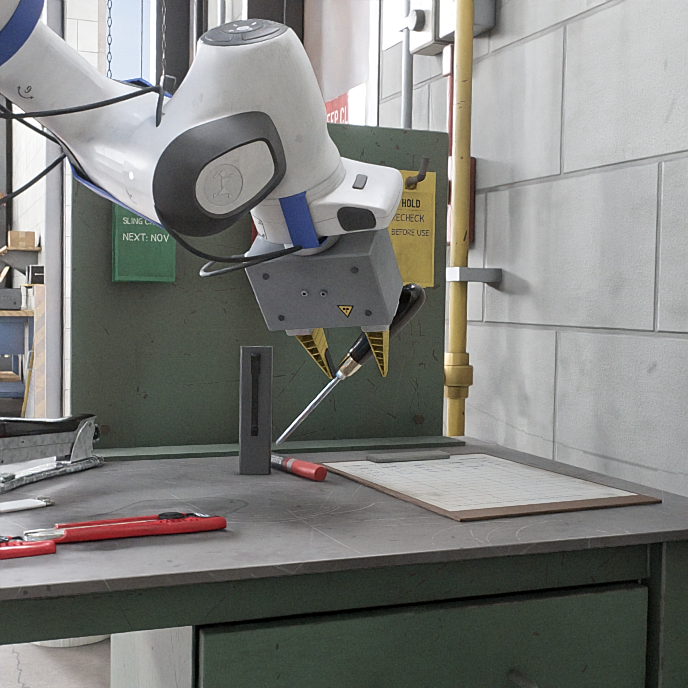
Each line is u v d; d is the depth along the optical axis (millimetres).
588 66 1315
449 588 867
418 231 1326
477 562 876
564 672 897
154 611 775
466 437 1437
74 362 1222
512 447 1491
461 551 799
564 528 873
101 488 1019
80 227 1217
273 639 796
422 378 1393
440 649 850
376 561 773
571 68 1350
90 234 1222
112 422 1242
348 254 882
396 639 835
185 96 773
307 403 1334
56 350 6850
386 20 1900
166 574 714
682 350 1149
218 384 1288
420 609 847
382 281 903
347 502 969
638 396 1222
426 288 1389
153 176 756
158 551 773
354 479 1079
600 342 1292
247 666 789
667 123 1172
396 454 1202
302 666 806
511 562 888
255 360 1096
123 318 1241
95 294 1227
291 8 2792
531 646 883
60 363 6863
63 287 6794
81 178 850
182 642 820
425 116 1756
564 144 1366
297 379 1327
